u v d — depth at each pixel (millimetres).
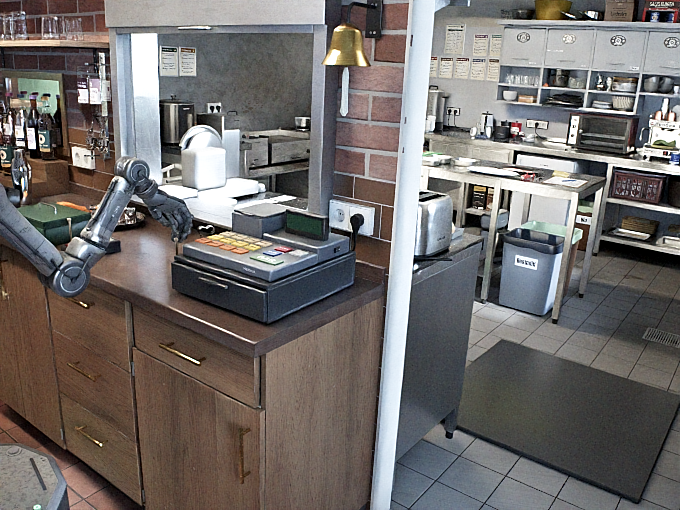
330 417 1699
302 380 1544
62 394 2090
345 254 1684
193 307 1537
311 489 1705
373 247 1776
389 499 2115
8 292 2185
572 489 2270
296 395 1538
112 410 1886
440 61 6499
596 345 3531
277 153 5175
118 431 1896
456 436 2586
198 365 1482
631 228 5457
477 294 4265
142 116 2369
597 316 3967
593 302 4214
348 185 1782
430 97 6322
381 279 1764
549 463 2392
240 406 1473
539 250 3778
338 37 1499
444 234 2081
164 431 1720
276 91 5760
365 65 1510
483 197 5953
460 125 6537
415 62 1601
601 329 3762
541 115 5979
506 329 3701
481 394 2893
